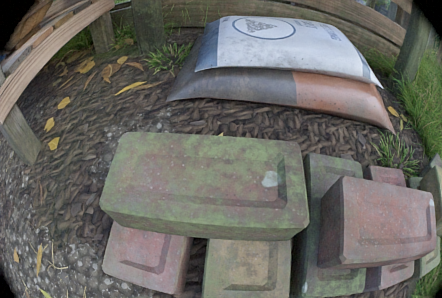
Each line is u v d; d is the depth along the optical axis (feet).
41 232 0.944
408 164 1.285
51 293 0.731
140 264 0.774
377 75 2.020
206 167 0.781
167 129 1.395
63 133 1.383
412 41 1.180
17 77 0.768
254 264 0.799
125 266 0.745
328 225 0.761
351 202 0.690
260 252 0.826
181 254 0.799
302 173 0.751
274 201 0.716
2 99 0.663
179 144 0.806
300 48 1.225
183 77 1.527
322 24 1.455
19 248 0.826
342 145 1.372
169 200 0.689
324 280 0.732
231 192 0.733
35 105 1.625
